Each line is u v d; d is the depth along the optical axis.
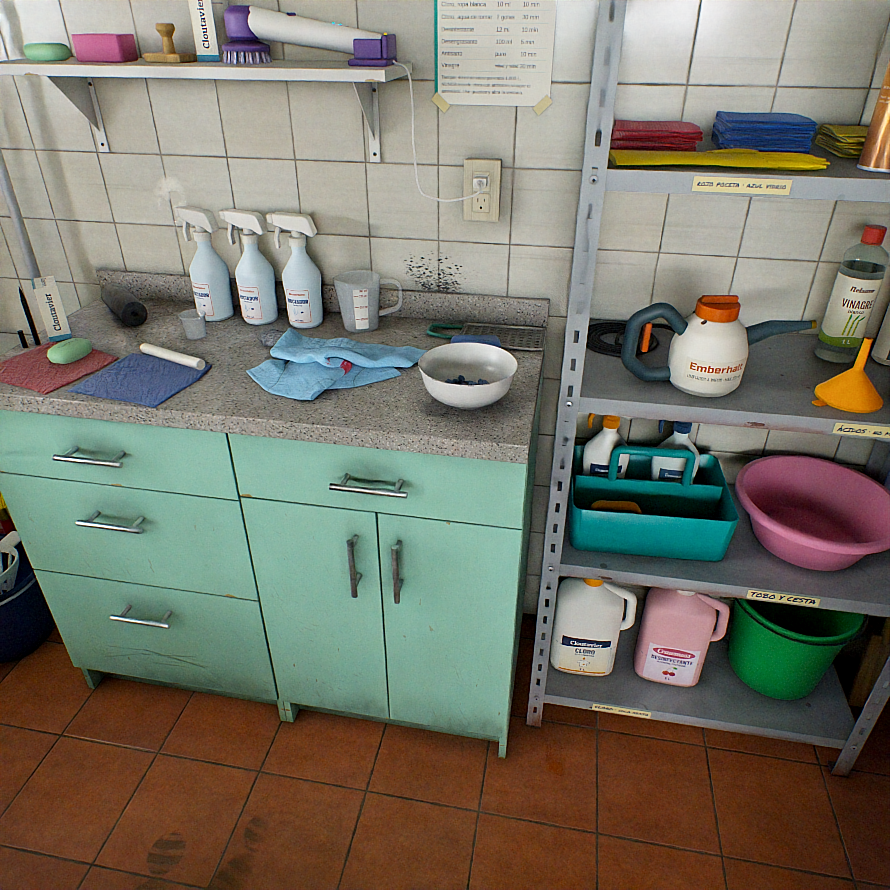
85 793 1.513
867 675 1.662
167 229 1.550
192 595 1.458
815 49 1.161
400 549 1.281
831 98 1.193
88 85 1.409
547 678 1.630
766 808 1.488
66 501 1.378
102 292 1.546
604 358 1.311
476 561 1.262
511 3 1.204
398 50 1.277
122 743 1.617
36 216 1.593
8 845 1.419
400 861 1.394
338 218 1.464
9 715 1.680
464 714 1.499
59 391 1.236
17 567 1.778
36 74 1.220
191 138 1.433
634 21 1.187
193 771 1.558
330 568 1.341
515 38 1.231
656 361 1.300
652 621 1.535
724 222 1.329
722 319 1.126
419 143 1.356
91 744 1.614
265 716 1.679
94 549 1.439
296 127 1.383
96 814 1.474
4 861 1.393
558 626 1.582
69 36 1.371
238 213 1.397
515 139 1.320
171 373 1.293
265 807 1.488
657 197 1.327
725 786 1.530
